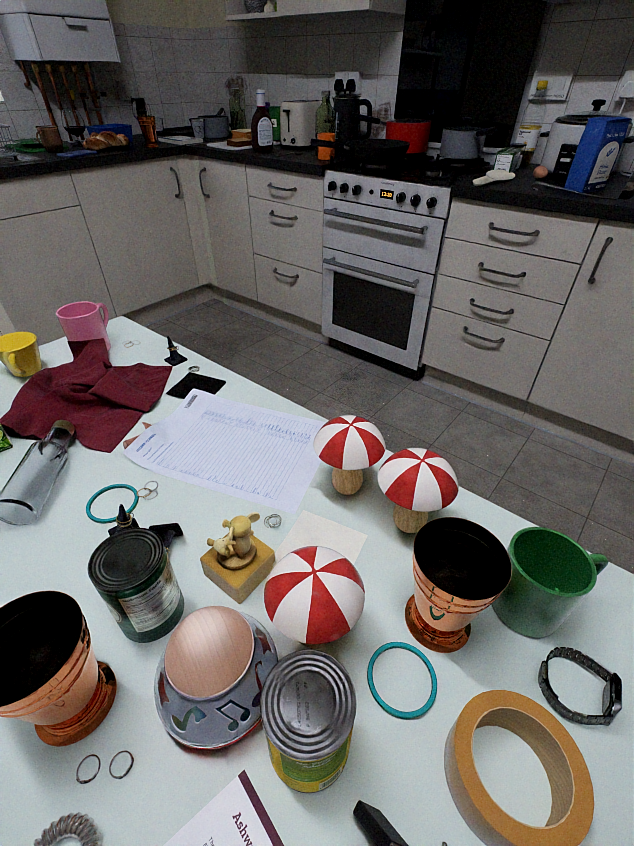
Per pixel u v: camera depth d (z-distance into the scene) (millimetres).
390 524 593
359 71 2150
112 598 410
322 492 638
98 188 2094
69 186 1998
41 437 722
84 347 911
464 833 356
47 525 592
